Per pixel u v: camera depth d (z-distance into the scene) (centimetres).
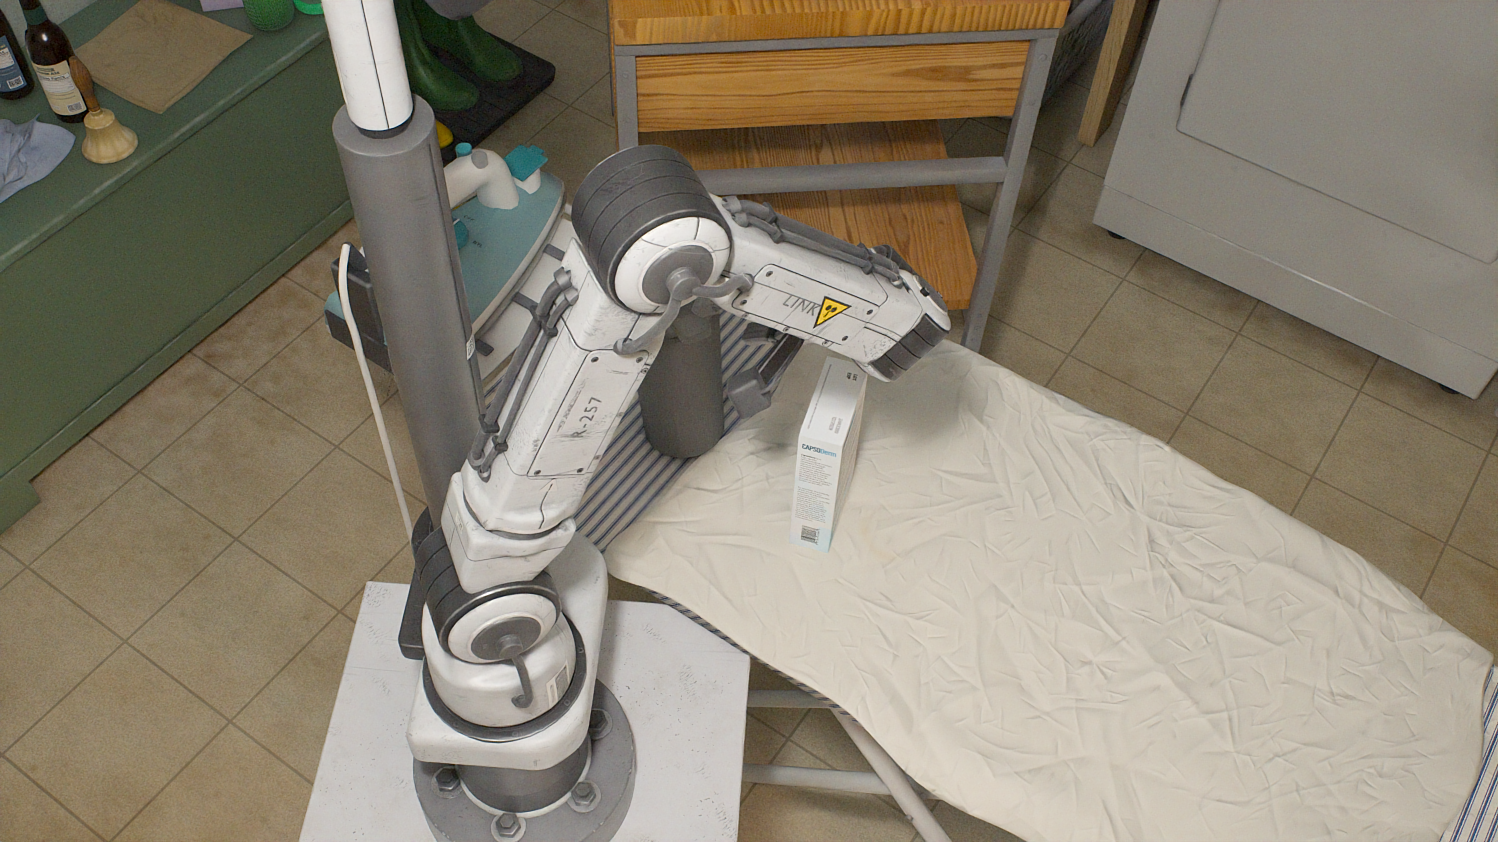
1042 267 268.0
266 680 214.1
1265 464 241.2
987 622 118.3
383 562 226.8
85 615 220.2
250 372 249.7
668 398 120.7
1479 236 221.6
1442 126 213.4
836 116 169.9
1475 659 116.4
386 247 77.2
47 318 216.0
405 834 110.5
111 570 225.1
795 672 115.2
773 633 117.3
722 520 123.9
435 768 108.9
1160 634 117.8
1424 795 109.7
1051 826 107.8
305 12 235.4
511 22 309.4
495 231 136.1
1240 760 111.3
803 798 204.3
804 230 78.3
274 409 244.8
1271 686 115.2
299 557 227.1
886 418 131.0
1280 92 225.4
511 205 137.7
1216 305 262.9
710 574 120.6
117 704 211.3
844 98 167.8
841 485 118.0
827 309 79.8
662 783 113.3
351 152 72.2
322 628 219.5
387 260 78.0
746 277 74.3
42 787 203.4
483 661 89.7
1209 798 109.3
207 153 227.3
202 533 229.5
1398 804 109.3
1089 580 120.9
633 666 119.5
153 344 237.6
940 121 292.3
